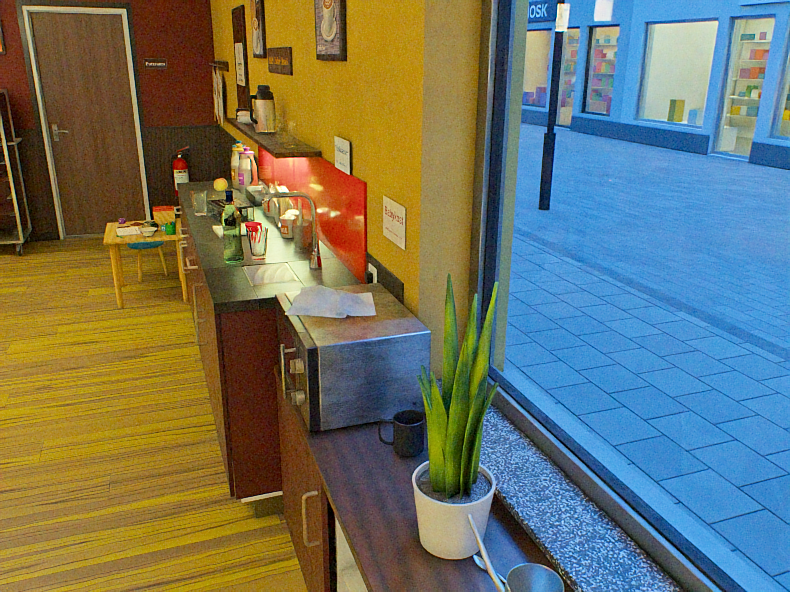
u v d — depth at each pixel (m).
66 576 2.348
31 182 6.338
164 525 2.608
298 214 3.194
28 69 6.043
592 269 5.833
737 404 3.571
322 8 2.568
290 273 2.616
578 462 1.589
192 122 6.659
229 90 5.721
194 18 6.374
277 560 2.433
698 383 3.801
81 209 6.664
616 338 4.398
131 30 6.223
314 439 1.856
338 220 2.724
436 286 1.998
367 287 2.242
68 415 3.392
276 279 2.541
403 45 1.888
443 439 1.362
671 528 1.358
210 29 6.450
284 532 2.577
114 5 6.114
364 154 2.338
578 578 1.301
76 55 6.233
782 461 3.068
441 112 1.830
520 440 1.768
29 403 3.504
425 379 1.386
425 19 1.735
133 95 6.404
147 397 3.578
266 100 3.512
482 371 1.361
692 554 1.287
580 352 4.184
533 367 3.973
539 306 4.954
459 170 1.904
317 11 2.642
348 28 2.356
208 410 3.454
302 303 2.069
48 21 6.075
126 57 6.378
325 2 2.519
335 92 2.602
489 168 1.867
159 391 3.643
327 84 2.701
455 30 1.772
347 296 2.086
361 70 2.269
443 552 1.408
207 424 3.323
